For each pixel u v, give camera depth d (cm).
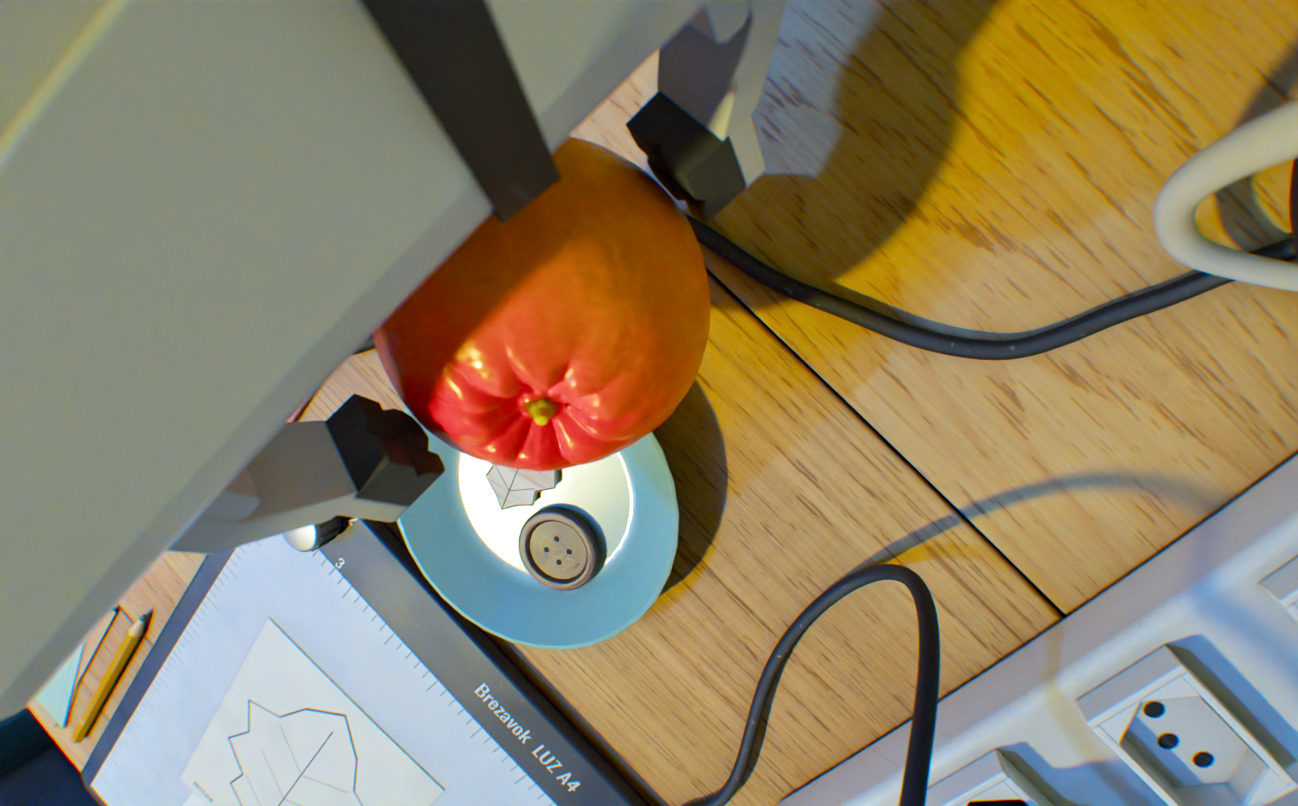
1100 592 16.8
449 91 5.3
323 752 26.9
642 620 21.4
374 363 22.4
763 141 16.8
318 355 7.0
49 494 6.1
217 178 5.0
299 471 10.5
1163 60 13.7
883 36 15.4
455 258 9.6
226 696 28.2
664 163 10.9
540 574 21.2
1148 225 14.6
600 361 10.1
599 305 9.8
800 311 17.6
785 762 21.0
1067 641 16.1
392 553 23.1
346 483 10.8
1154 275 14.8
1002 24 14.6
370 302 6.9
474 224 7.1
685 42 9.4
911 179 16.0
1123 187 14.6
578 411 11.3
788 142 16.7
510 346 9.8
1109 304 15.2
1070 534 16.7
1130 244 14.8
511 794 24.0
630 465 19.7
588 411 10.8
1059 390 16.0
